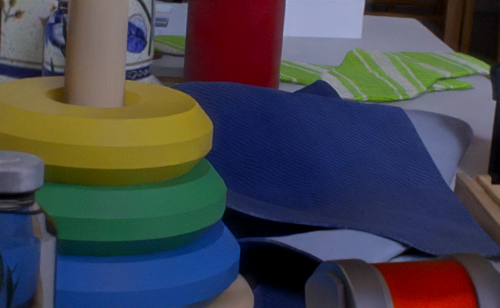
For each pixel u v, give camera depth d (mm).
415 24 1261
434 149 699
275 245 556
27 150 435
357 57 978
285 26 1135
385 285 440
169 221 440
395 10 6113
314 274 452
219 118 674
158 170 443
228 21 769
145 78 805
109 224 431
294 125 674
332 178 652
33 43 767
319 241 523
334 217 621
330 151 665
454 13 4730
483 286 449
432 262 457
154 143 438
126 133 436
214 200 458
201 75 781
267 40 778
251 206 591
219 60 775
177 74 913
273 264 565
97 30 453
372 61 971
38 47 767
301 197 641
